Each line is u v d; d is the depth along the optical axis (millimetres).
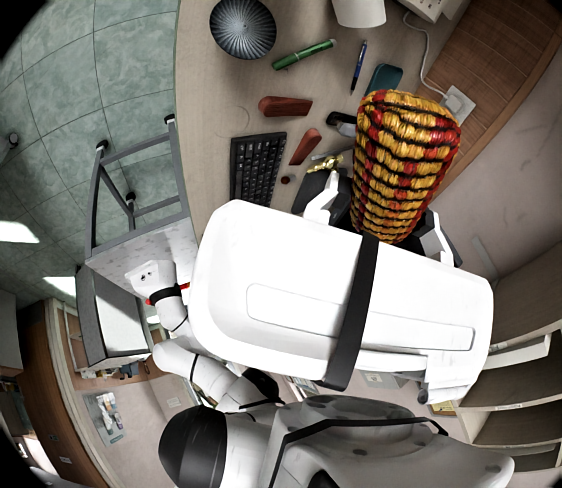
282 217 107
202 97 284
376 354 80
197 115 309
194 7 141
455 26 252
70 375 1010
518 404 156
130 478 760
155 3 321
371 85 389
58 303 1288
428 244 146
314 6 201
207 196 504
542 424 106
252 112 361
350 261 105
